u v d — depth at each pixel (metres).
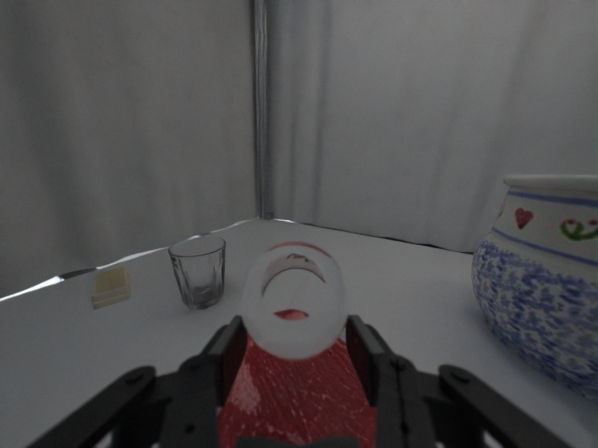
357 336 0.092
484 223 0.485
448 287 0.344
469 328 0.252
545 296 0.171
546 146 0.403
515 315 0.194
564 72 0.373
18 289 0.288
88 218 0.344
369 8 0.497
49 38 0.278
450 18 0.433
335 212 0.661
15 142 0.277
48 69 0.282
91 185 0.341
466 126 0.461
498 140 0.434
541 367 0.198
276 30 0.614
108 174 0.366
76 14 0.302
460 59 0.435
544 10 0.370
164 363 0.193
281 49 0.618
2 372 0.180
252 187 0.722
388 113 0.521
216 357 0.078
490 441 0.145
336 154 0.613
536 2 0.367
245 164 0.684
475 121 0.448
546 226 0.175
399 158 0.541
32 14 0.264
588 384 0.168
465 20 0.418
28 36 0.266
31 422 0.146
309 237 0.576
